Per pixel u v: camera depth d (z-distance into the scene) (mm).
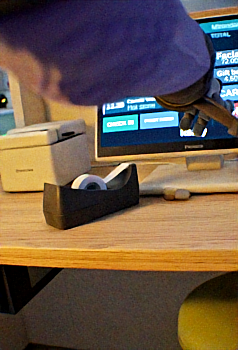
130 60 132
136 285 1206
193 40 227
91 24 104
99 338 1300
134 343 1260
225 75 668
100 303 1264
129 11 111
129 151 714
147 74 145
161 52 142
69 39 105
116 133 727
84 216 601
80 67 122
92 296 1267
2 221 666
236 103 657
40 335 1382
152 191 695
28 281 652
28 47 104
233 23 674
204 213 578
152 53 137
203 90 360
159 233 524
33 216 674
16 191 865
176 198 655
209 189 662
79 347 1338
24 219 663
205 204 620
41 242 545
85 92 144
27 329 1396
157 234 521
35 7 89
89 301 1276
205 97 374
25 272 646
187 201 649
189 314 732
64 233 571
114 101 154
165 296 1183
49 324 1355
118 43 119
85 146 963
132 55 130
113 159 728
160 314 1203
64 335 1346
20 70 132
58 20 96
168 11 133
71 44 107
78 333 1323
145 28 125
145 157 708
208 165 768
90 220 610
